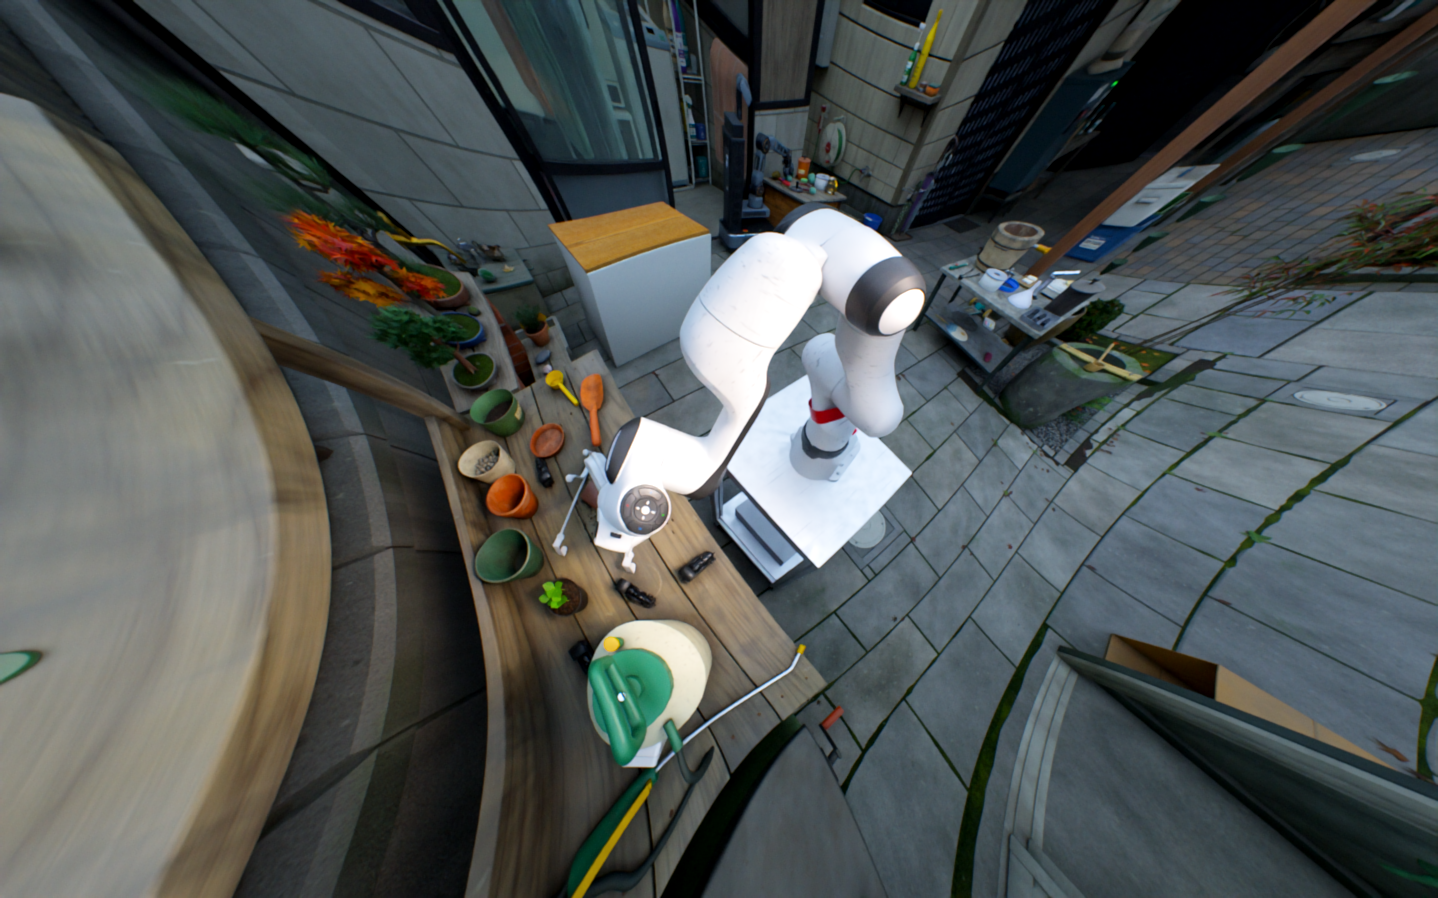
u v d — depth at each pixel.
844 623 1.477
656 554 0.758
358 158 1.714
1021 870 1.139
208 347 0.376
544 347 1.624
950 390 2.314
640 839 0.517
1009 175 4.080
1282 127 3.720
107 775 0.238
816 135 3.628
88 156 0.487
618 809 0.510
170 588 0.275
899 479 0.944
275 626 0.264
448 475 0.692
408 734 0.591
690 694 0.404
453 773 0.634
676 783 0.539
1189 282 3.477
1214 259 3.683
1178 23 4.724
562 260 2.300
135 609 0.270
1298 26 6.485
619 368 2.084
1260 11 4.692
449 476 0.691
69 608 0.272
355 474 0.766
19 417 0.331
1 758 0.244
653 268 1.649
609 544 0.525
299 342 0.619
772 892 0.522
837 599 1.533
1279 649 1.648
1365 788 1.093
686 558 0.762
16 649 0.264
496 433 0.830
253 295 1.006
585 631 0.643
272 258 1.128
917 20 2.794
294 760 0.562
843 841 0.554
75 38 1.421
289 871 0.526
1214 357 2.826
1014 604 1.561
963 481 1.930
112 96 1.304
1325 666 1.643
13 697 0.254
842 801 0.571
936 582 1.603
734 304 0.304
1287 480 2.169
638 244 1.546
